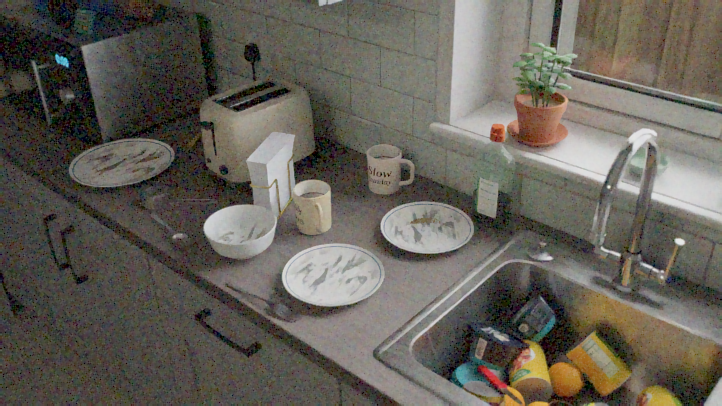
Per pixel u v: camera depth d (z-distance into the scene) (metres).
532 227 1.524
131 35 1.840
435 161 1.674
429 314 1.282
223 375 1.596
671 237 1.339
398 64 1.628
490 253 1.439
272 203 1.534
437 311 1.288
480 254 1.442
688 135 1.444
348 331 1.251
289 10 1.807
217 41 2.072
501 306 1.458
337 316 1.286
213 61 2.127
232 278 1.392
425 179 1.716
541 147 1.496
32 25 1.907
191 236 1.524
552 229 1.515
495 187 1.462
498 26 1.626
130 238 1.559
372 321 1.272
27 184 1.949
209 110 1.634
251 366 1.454
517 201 1.557
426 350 1.271
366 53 1.683
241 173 1.649
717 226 1.242
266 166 1.476
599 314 1.345
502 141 1.427
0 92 2.212
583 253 1.430
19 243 2.237
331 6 1.698
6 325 2.652
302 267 1.400
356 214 1.585
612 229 1.419
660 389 1.253
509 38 1.630
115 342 2.013
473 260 1.425
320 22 1.746
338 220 1.565
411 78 1.619
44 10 2.001
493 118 1.627
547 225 1.528
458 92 1.589
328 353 1.204
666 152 1.463
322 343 1.226
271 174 1.507
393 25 1.591
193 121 2.040
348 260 1.422
